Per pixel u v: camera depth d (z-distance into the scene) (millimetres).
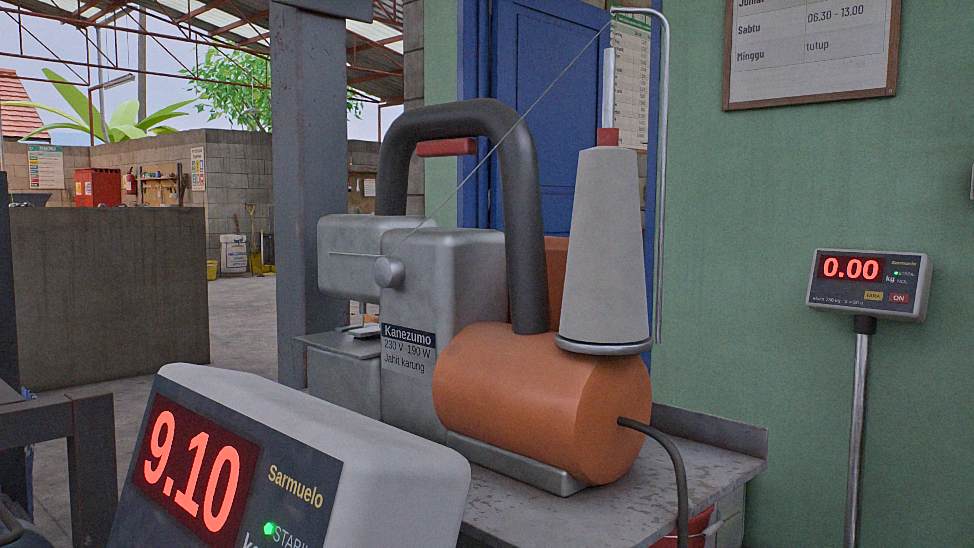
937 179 1691
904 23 1718
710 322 2137
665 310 2244
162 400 471
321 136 720
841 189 1846
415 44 3024
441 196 2971
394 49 11916
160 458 452
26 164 12345
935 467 1736
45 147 12523
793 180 1933
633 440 486
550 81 3185
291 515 342
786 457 1999
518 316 512
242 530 368
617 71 4010
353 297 626
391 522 333
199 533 396
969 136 1640
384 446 340
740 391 2084
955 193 1667
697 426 571
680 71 2150
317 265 729
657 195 2236
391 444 346
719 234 2097
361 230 607
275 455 364
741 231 2048
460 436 529
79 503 923
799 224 1929
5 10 7796
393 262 556
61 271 3768
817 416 1930
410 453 346
